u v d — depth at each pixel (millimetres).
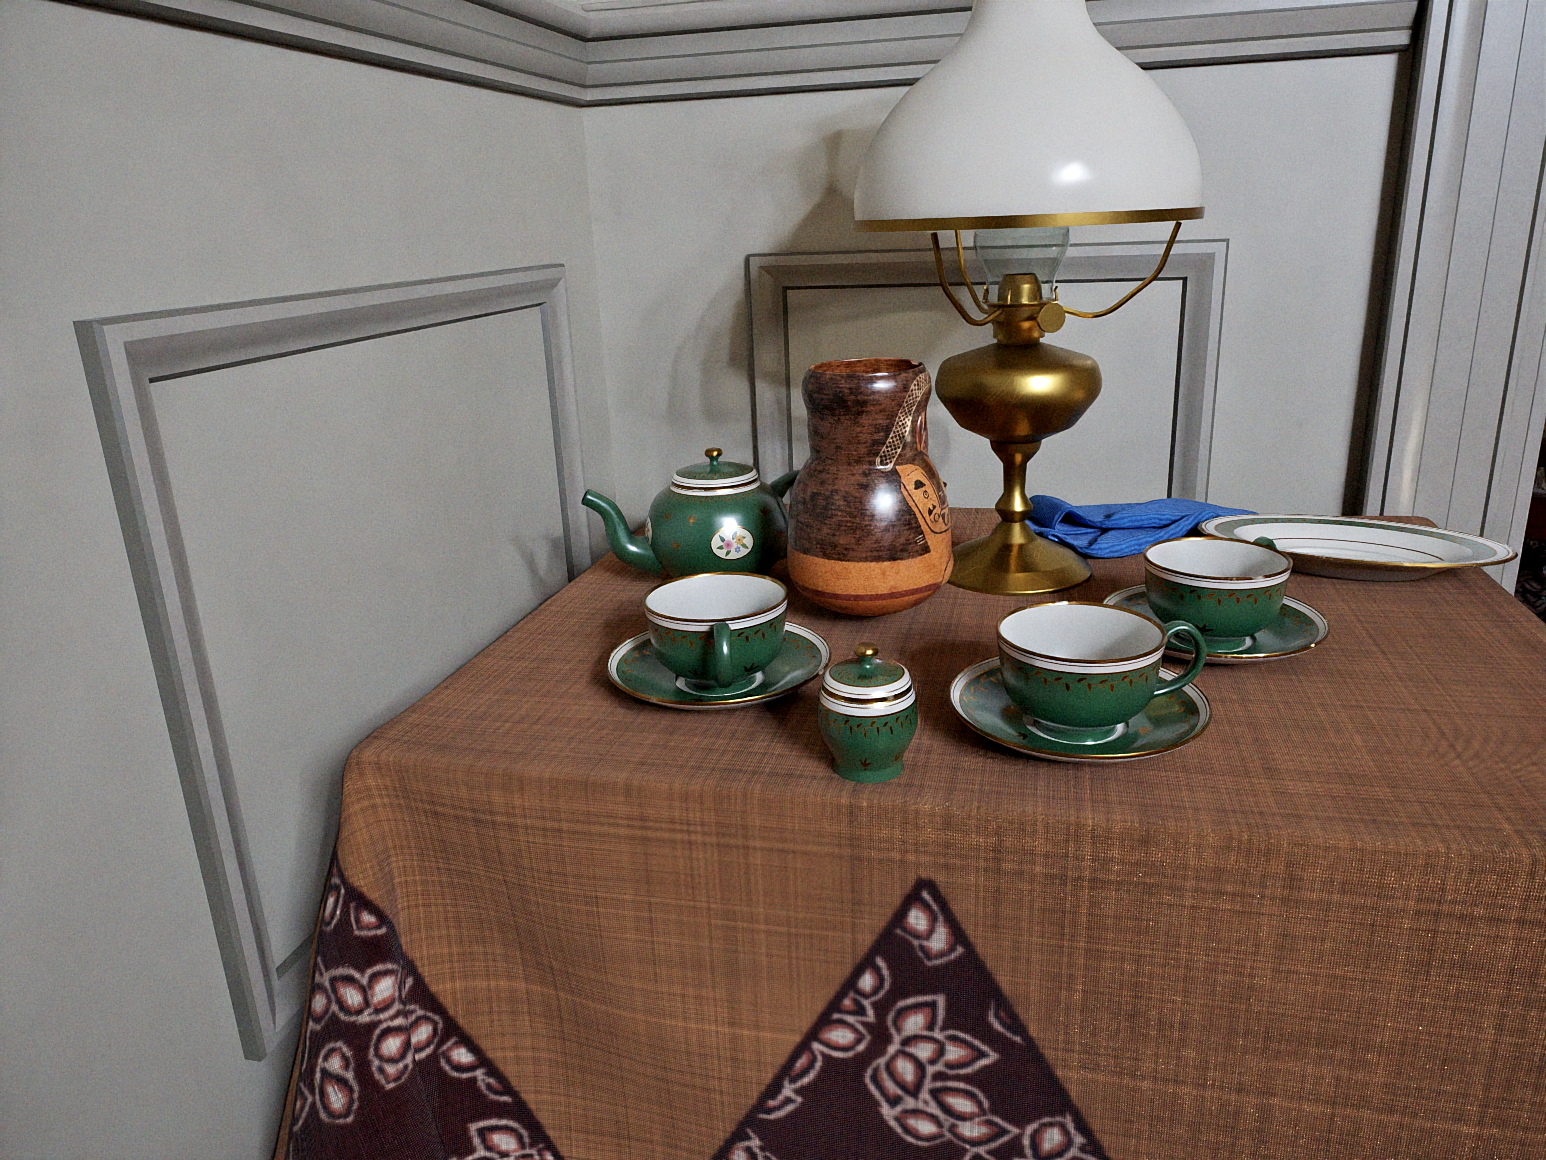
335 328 744
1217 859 523
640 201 1155
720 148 1119
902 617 809
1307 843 510
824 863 574
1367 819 523
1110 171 694
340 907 623
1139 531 944
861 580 741
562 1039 670
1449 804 533
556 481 1111
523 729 654
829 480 743
